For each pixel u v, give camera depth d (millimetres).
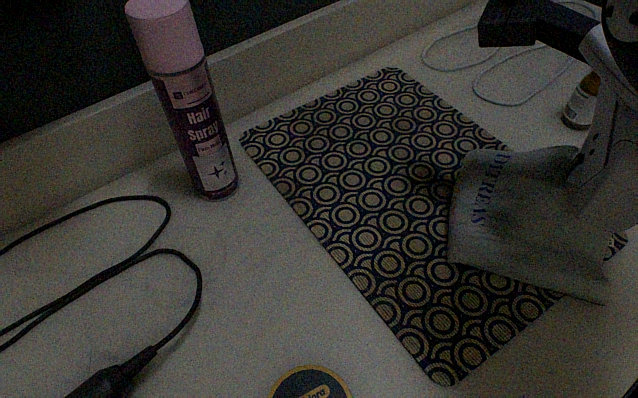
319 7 595
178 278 451
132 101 488
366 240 467
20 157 449
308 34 588
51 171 481
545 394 367
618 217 318
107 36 446
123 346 407
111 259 468
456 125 576
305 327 412
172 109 403
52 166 478
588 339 395
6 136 446
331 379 339
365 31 655
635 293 421
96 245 481
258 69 572
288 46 579
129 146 523
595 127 379
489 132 571
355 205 498
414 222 479
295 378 340
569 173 420
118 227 495
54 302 433
